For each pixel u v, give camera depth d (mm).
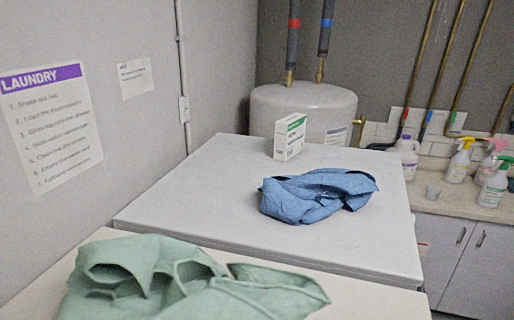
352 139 2043
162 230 814
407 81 1800
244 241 766
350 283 653
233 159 1175
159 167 1148
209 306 401
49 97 684
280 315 434
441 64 1716
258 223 830
